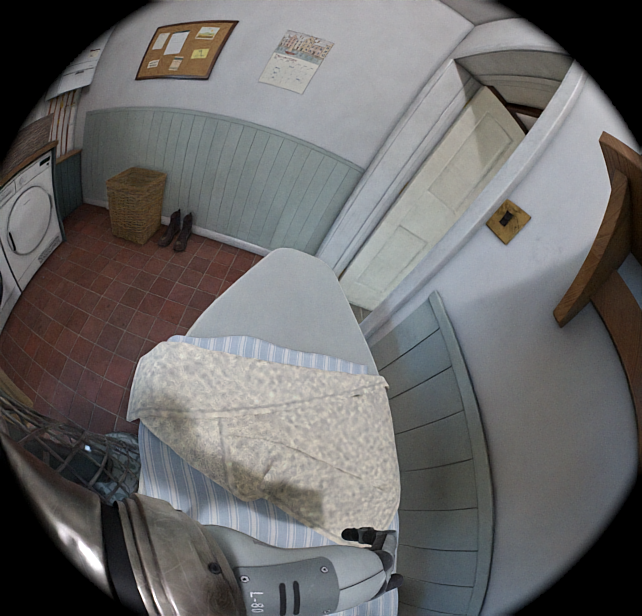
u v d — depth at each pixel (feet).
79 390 1.883
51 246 2.223
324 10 1.122
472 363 1.141
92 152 2.454
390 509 0.788
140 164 3.387
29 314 1.483
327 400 1.051
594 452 0.239
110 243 3.622
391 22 1.256
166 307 3.709
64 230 2.786
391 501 0.803
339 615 0.274
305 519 0.643
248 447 0.725
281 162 4.014
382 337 2.129
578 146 0.368
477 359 1.115
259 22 1.272
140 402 0.618
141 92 1.862
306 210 4.956
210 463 0.592
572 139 0.392
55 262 2.364
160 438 0.572
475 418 0.951
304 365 1.145
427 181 3.596
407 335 1.775
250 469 0.696
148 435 0.584
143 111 2.305
